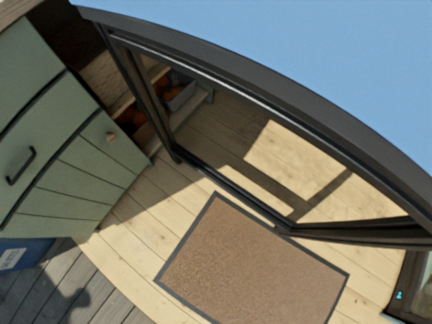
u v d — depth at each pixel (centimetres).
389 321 63.8
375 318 65.7
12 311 64.2
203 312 71.7
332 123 14.4
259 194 93.3
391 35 6.3
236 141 105.1
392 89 8.4
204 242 84.0
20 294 68.9
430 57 5.6
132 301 73.2
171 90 105.0
